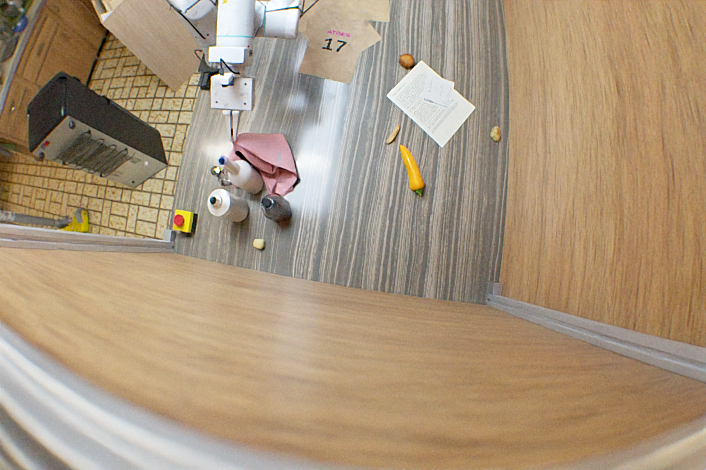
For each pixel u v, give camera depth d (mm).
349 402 217
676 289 320
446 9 1111
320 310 555
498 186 1050
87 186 1928
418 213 1041
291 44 1092
